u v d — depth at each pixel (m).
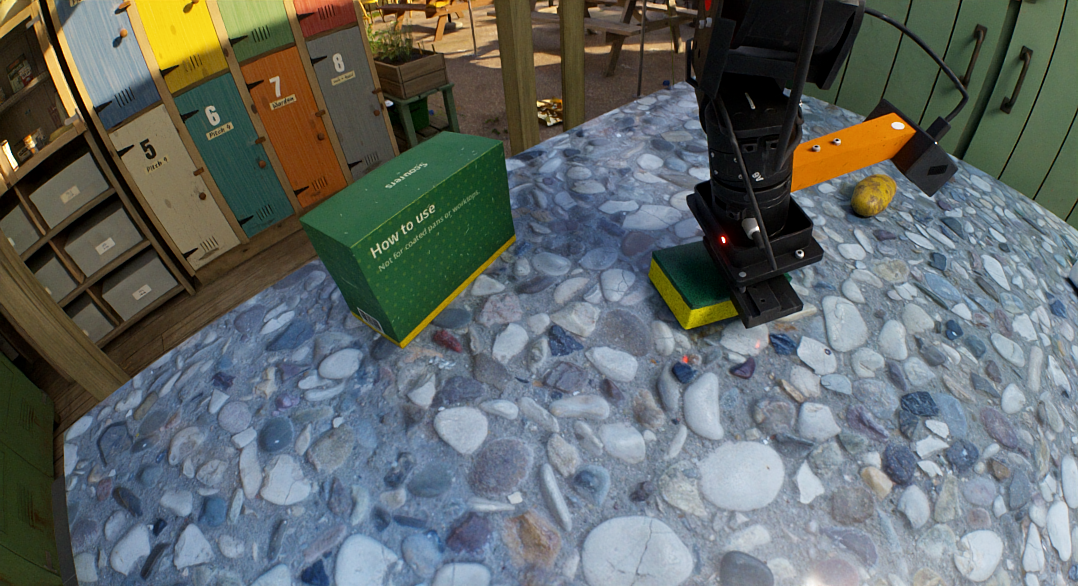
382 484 0.242
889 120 0.238
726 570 0.197
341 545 0.213
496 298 0.356
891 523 0.198
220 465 0.245
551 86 3.157
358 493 0.237
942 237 0.392
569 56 1.178
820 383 0.277
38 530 0.598
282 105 1.535
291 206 1.793
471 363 0.308
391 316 0.295
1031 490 0.181
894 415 0.251
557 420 0.272
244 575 0.192
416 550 0.213
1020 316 0.298
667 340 0.315
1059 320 0.285
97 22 0.808
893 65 0.646
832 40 0.167
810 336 0.309
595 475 0.244
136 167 1.180
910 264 0.362
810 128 0.593
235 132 1.439
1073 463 0.180
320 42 1.512
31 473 0.712
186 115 1.251
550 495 0.236
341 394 0.291
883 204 0.402
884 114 0.247
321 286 0.377
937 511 0.195
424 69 1.957
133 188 1.202
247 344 0.327
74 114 0.892
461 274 0.353
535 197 0.466
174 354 0.319
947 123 0.213
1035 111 0.452
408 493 0.238
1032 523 0.164
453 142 0.340
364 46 1.663
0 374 0.752
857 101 0.735
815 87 0.788
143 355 1.356
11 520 0.489
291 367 0.309
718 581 0.193
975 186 0.478
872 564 0.183
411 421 0.275
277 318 0.349
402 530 0.221
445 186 0.296
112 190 1.145
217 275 1.687
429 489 0.240
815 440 0.247
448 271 0.337
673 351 0.308
